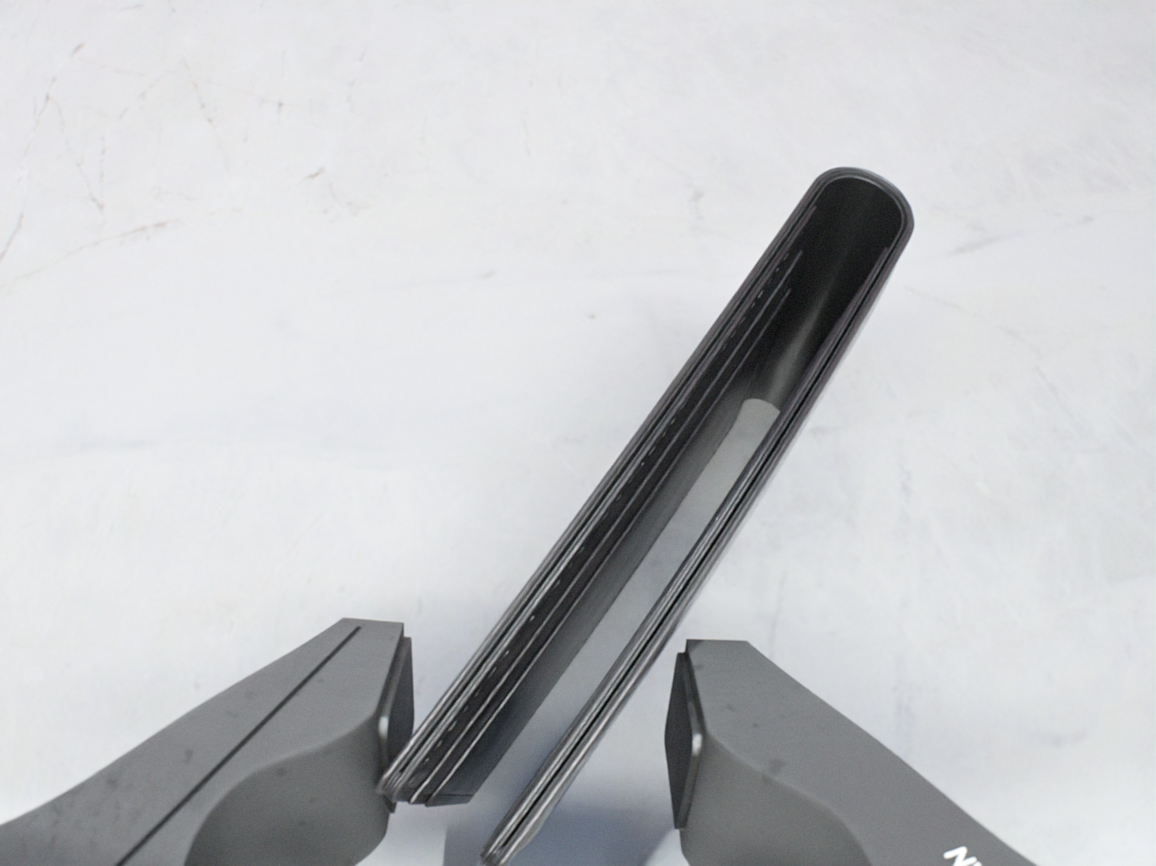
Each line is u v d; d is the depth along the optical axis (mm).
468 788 140
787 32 249
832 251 142
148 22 256
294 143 229
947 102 238
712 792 92
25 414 194
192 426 193
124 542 181
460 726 100
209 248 214
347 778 90
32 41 257
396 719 100
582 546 103
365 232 216
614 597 171
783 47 246
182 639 172
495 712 113
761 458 106
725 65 241
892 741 163
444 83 238
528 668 116
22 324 206
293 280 210
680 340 202
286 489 187
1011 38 253
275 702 91
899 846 73
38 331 205
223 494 186
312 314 206
